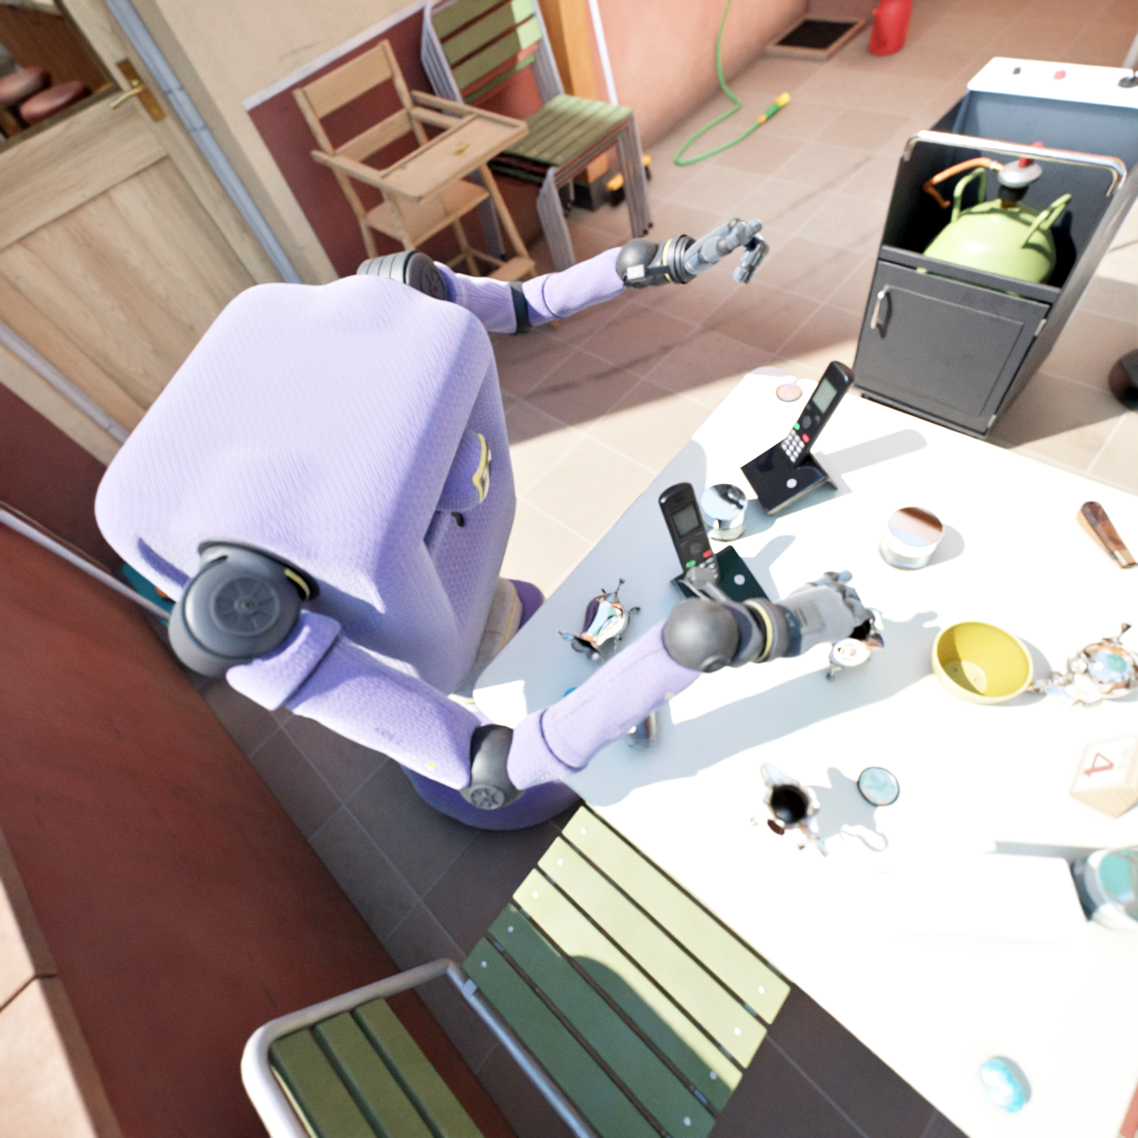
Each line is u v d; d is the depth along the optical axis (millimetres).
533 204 2823
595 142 2191
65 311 2021
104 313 2096
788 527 951
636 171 2424
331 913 1349
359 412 664
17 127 5146
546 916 994
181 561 661
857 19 3390
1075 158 1201
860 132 2866
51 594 1600
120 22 1773
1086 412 1831
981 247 1475
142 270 2114
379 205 2176
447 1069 1194
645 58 2881
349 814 1605
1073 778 705
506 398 2346
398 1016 1210
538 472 2115
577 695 641
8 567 1526
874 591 869
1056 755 720
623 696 604
